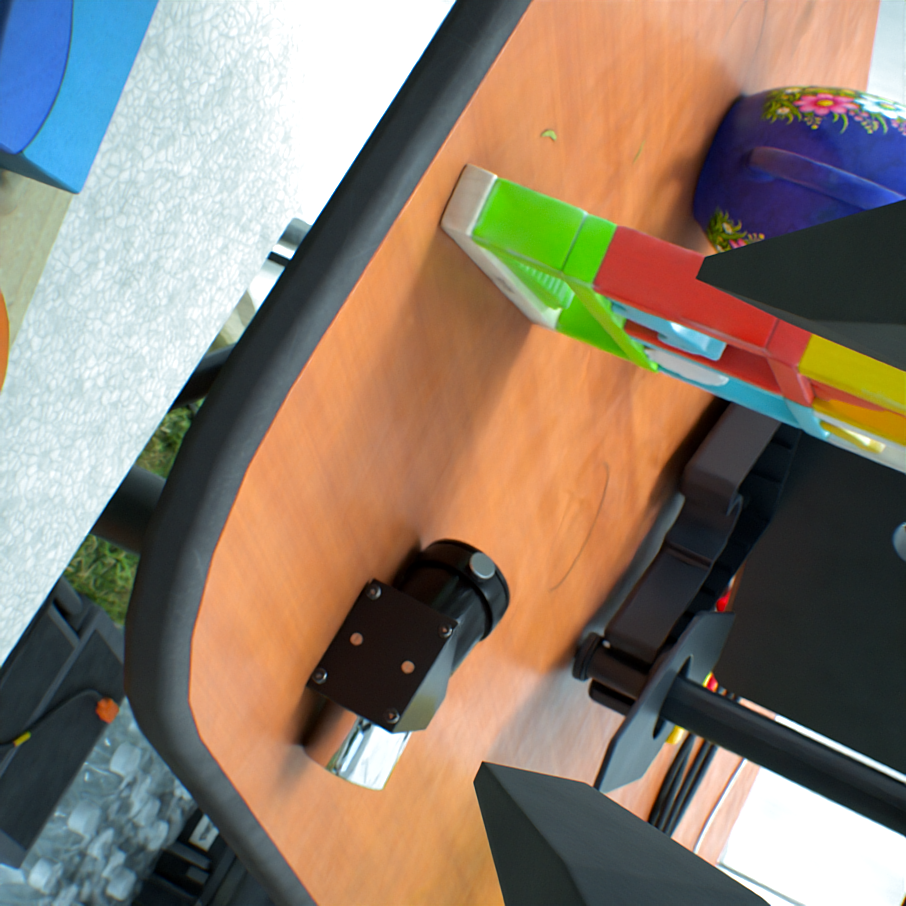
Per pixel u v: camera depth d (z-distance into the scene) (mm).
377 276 569
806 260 114
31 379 414
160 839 2169
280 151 478
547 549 898
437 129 572
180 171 436
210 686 580
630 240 582
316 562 621
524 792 126
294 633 629
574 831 122
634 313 607
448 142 578
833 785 1004
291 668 640
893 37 1166
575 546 948
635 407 945
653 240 581
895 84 1202
